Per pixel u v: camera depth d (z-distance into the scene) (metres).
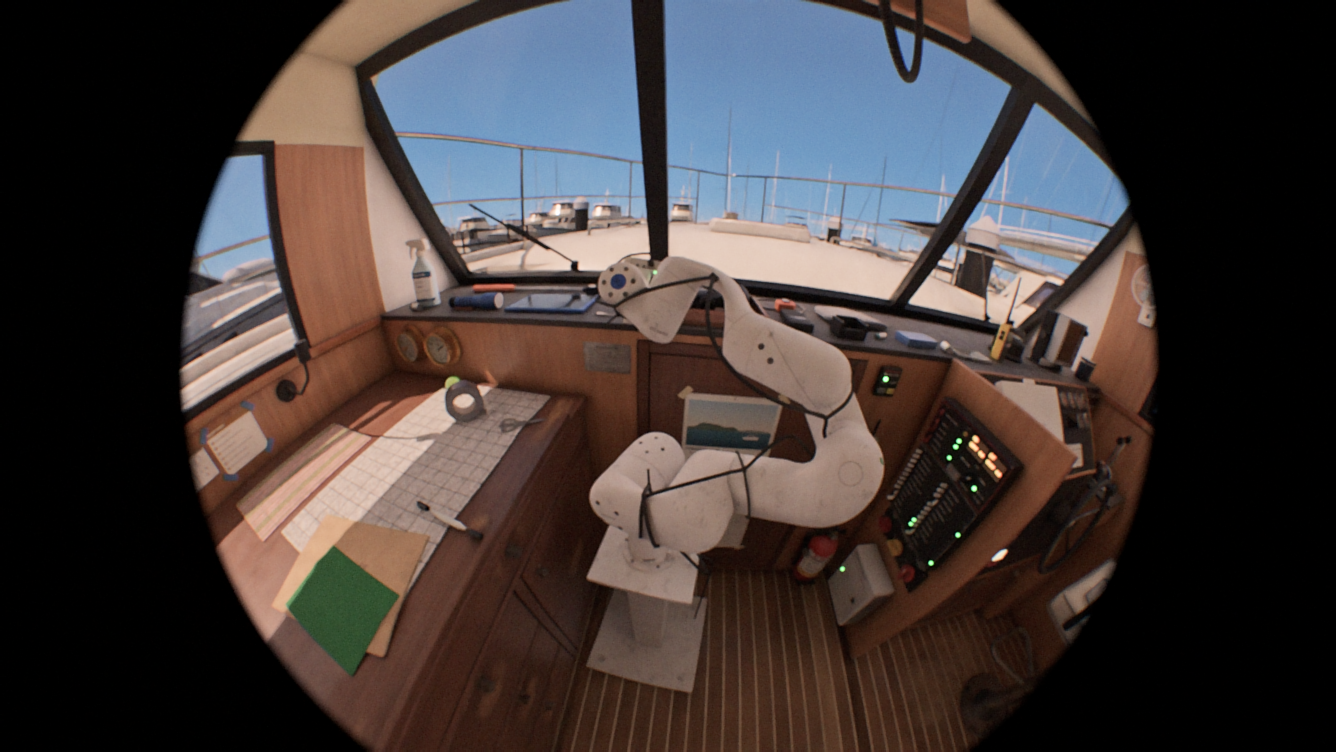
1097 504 0.390
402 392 0.762
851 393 0.342
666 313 0.446
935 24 0.182
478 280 1.184
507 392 0.810
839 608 0.862
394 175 0.707
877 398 0.751
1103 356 0.514
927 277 0.881
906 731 0.438
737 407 0.804
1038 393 0.490
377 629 0.216
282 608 0.159
